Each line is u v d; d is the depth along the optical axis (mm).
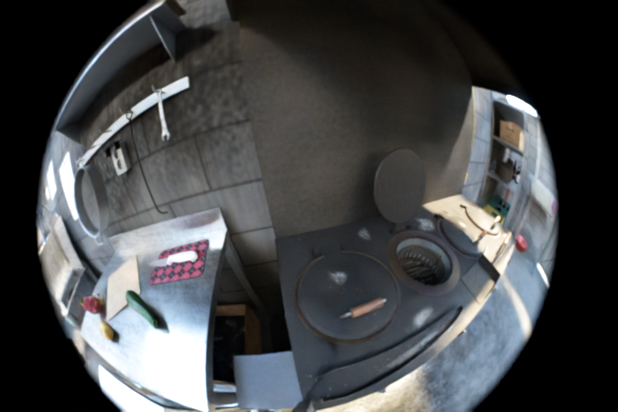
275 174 469
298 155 451
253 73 302
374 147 475
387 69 325
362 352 245
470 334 482
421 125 447
